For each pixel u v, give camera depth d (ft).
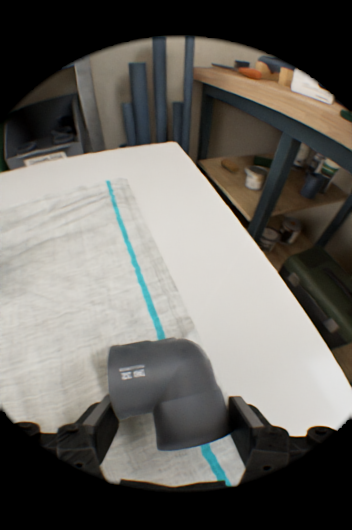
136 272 0.617
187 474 0.325
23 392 0.399
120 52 1.899
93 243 0.689
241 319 0.534
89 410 0.310
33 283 0.583
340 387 0.420
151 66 2.150
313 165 2.665
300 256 2.644
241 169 2.967
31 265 0.625
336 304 2.203
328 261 2.611
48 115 2.094
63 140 1.606
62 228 0.735
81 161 1.091
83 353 0.466
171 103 2.587
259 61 1.676
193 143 3.157
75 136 2.224
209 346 0.489
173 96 2.522
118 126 2.598
